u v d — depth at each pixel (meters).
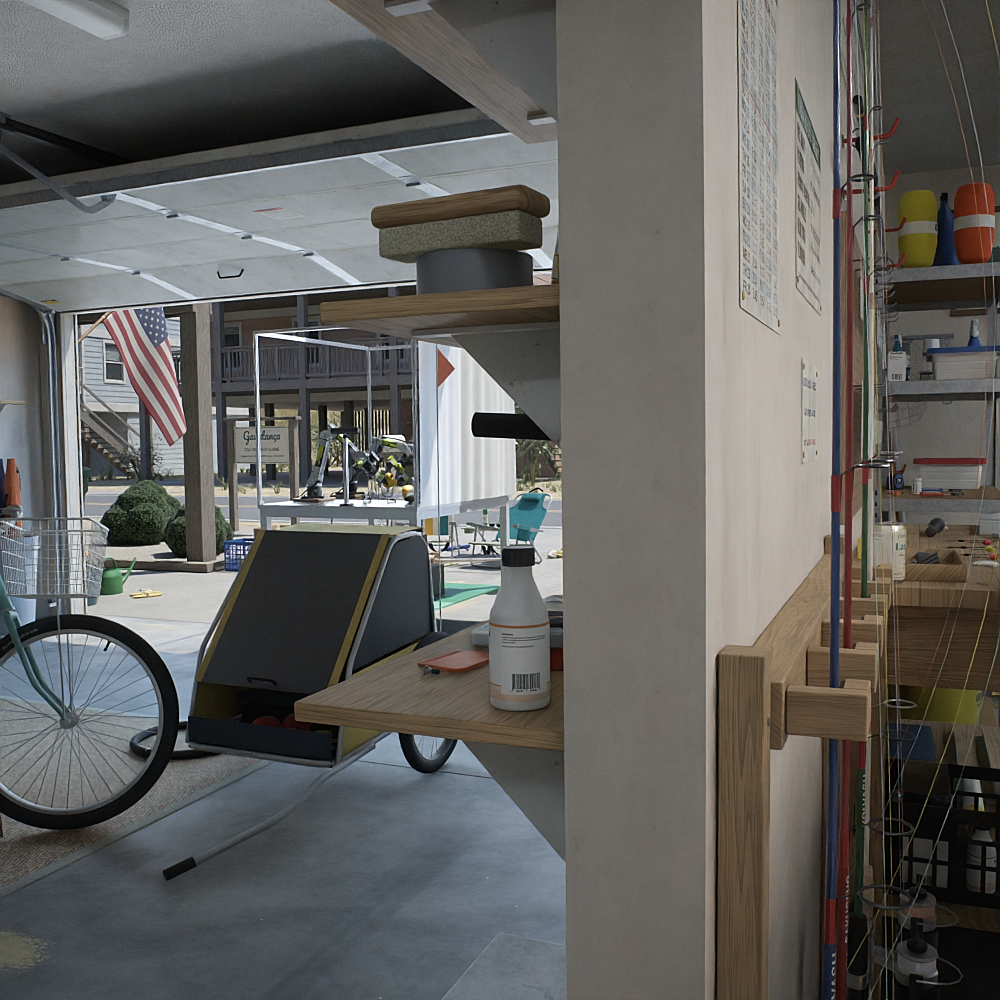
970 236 3.313
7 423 6.705
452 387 5.724
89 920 2.496
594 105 0.803
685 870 0.810
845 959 1.057
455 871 2.770
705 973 0.810
